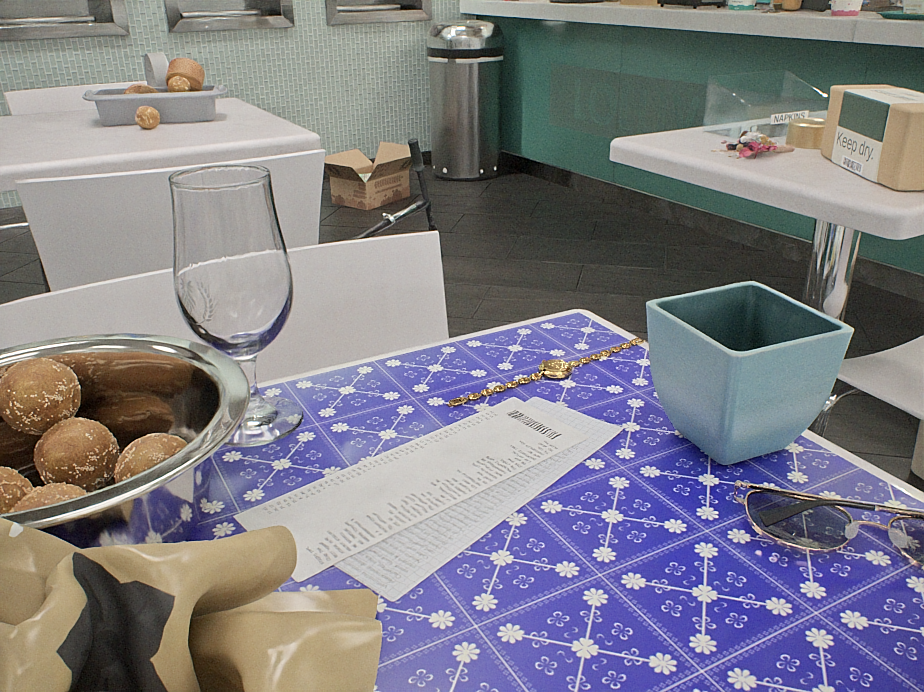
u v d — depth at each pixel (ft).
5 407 1.547
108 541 1.291
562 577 1.377
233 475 1.663
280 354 2.791
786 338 1.721
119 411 1.722
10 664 0.886
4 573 1.110
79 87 6.712
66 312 2.447
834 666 1.197
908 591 1.338
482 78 13.806
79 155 4.566
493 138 14.368
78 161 4.479
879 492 1.587
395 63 14.508
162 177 3.930
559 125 13.713
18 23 11.765
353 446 1.759
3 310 2.348
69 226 3.931
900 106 3.586
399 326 2.937
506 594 1.341
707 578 1.371
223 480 1.647
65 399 1.581
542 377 2.043
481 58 13.635
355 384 2.019
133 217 4.003
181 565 1.025
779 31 9.423
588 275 10.067
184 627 1.002
